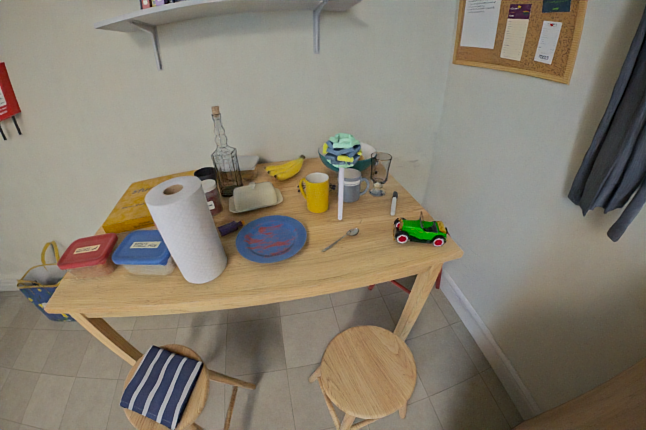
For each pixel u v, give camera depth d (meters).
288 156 1.138
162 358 0.587
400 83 1.043
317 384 0.931
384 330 0.718
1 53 0.477
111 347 0.583
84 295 0.457
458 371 0.932
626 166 0.342
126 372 0.871
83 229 1.056
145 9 0.509
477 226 1.037
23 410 0.539
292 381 0.941
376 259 0.600
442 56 0.997
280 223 0.706
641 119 0.279
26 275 0.893
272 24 0.798
